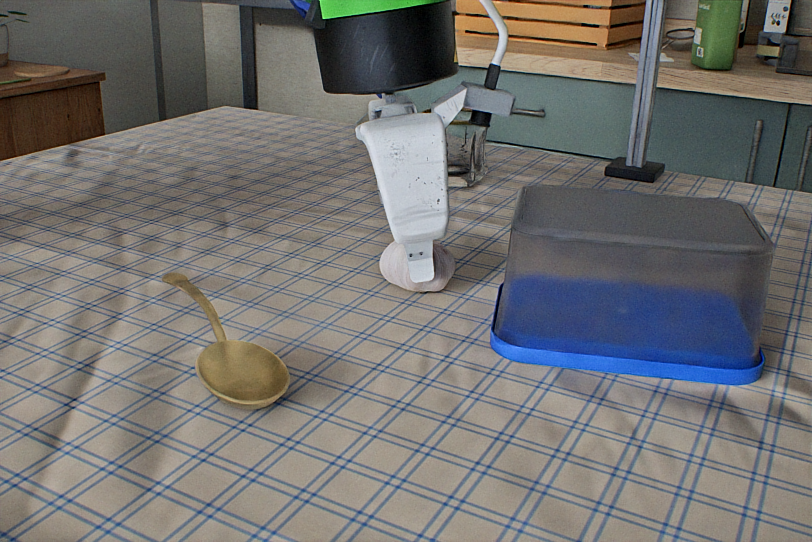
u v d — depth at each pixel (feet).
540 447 1.469
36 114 6.302
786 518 1.296
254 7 9.192
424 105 6.351
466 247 2.416
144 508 1.281
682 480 1.386
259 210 2.687
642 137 3.145
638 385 1.685
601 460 1.436
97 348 1.771
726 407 1.611
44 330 1.843
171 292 2.058
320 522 1.264
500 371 1.726
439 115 1.844
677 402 1.625
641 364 1.698
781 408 1.611
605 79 5.454
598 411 1.587
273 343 1.817
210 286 2.100
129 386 1.627
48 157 3.252
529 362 1.745
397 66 1.778
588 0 5.948
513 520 1.281
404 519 1.277
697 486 1.371
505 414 1.569
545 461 1.430
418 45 1.779
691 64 5.437
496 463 1.421
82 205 2.691
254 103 9.553
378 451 1.445
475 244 2.441
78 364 1.703
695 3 6.887
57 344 1.782
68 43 8.055
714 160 5.391
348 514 1.284
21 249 2.306
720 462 1.437
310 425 1.516
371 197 2.853
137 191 2.851
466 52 5.893
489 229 2.571
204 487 1.336
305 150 3.453
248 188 2.917
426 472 1.392
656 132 5.525
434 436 1.494
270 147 3.487
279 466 1.396
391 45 1.763
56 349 1.761
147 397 1.590
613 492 1.352
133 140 3.548
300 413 1.554
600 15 5.931
